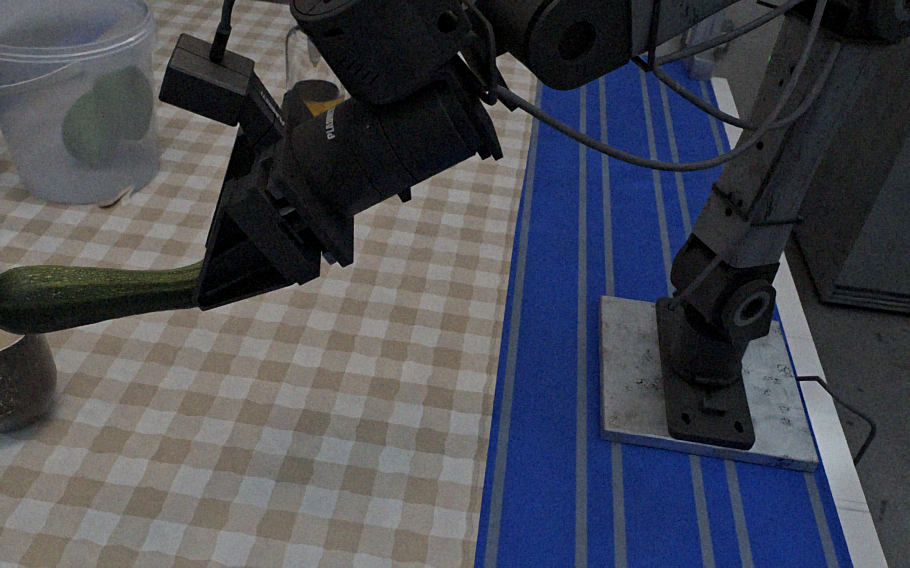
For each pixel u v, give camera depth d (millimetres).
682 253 695
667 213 1021
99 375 725
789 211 627
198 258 867
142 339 765
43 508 615
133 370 733
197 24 1353
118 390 713
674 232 989
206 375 736
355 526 626
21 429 671
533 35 428
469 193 1011
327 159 447
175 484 642
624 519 654
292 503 638
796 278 2318
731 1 468
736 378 747
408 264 891
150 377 728
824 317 2188
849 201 2109
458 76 436
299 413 710
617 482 683
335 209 463
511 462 690
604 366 769
